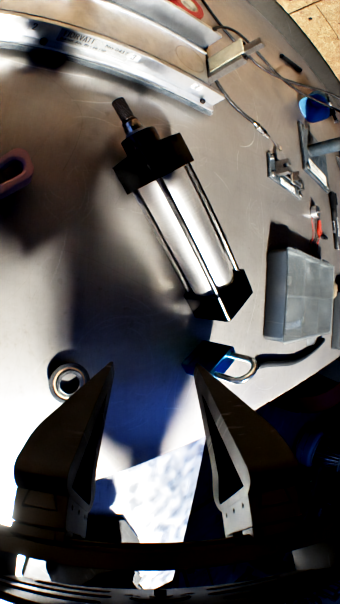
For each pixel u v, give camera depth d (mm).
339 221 598
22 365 180
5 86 148
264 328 368
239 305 256
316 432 2648
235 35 325
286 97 426
